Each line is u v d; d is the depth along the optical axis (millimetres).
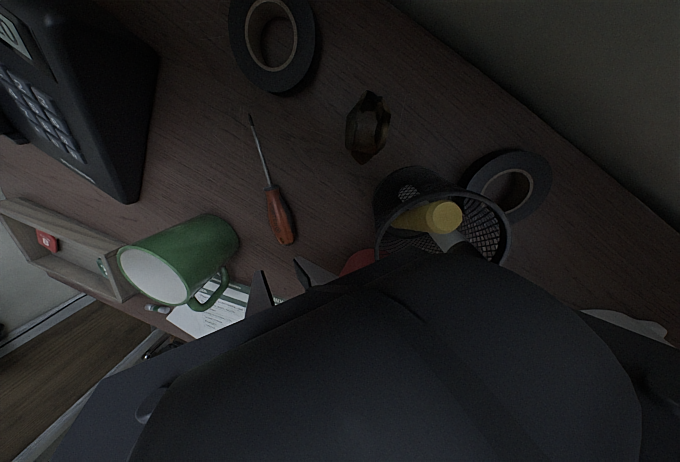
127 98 164
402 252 86
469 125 156
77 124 158
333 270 260
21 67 134
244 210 235
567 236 187
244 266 284
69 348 890
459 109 152
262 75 146
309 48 134
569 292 219
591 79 106
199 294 338
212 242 213
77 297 795
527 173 150
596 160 172
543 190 154
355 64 148
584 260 196
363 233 224
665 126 104
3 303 584
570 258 198
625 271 195
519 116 147
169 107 187
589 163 154
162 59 167
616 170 167
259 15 134
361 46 142
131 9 152
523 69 130
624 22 76
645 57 82
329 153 186
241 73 163
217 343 50
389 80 150
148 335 1509
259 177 210
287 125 179
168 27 154
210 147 201
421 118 159
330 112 168
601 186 161
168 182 232
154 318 421
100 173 202
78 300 802
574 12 83
